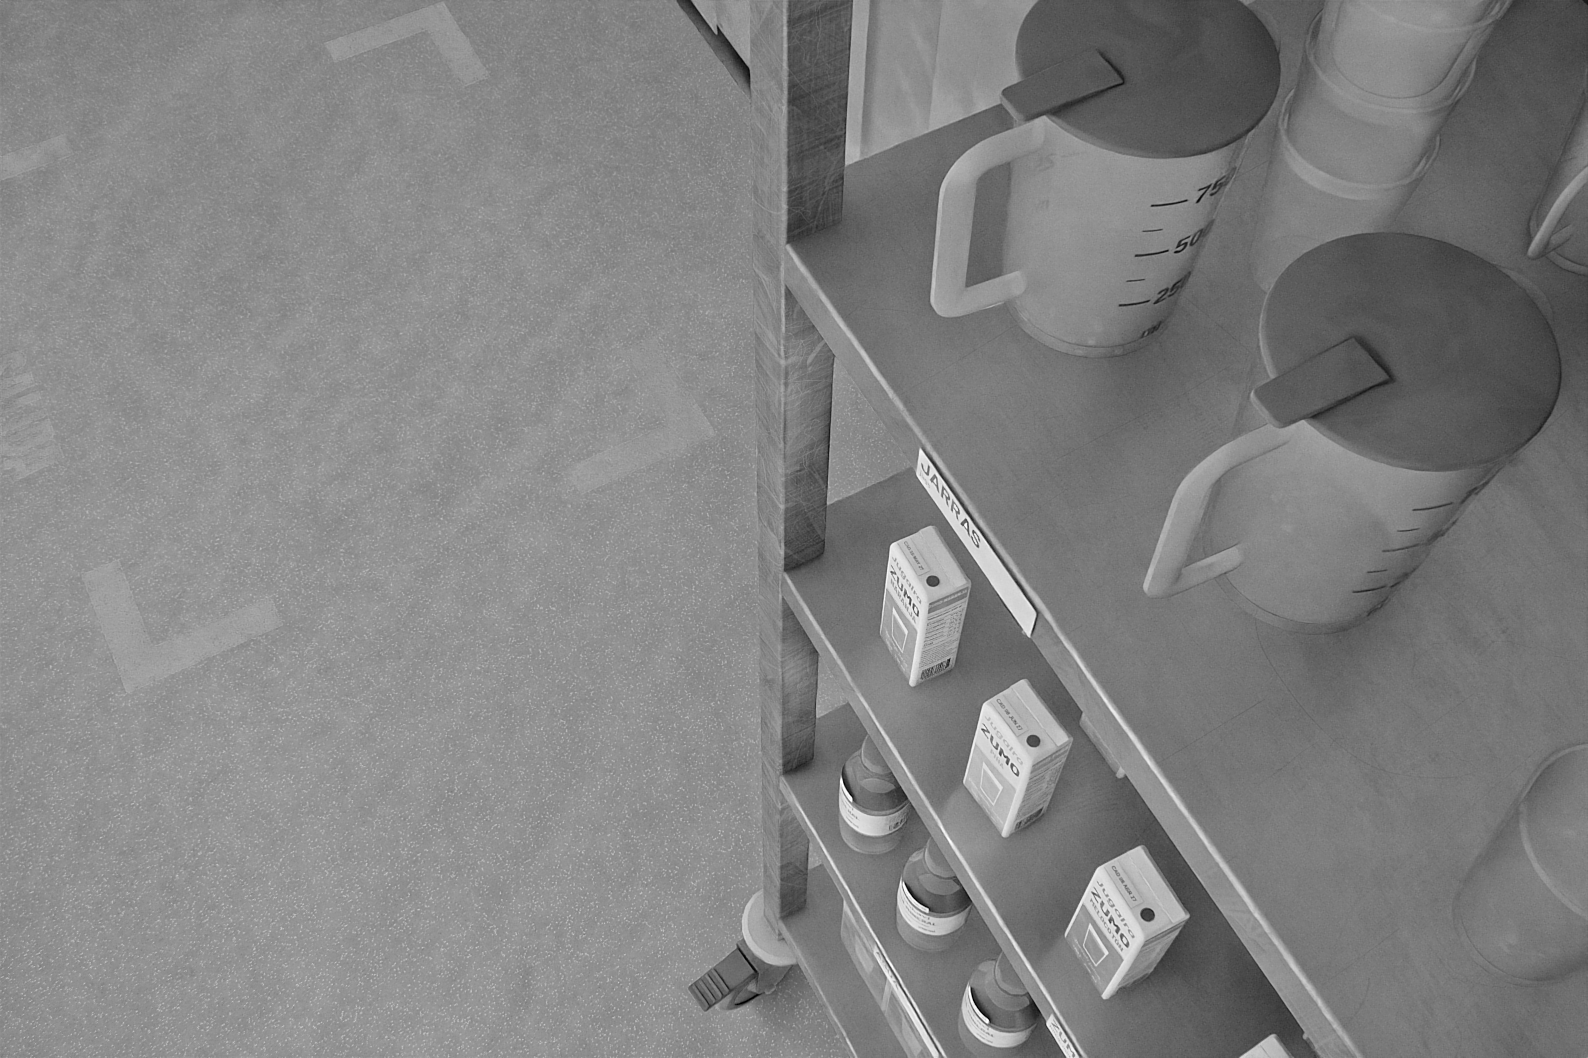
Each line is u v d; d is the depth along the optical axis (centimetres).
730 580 230.0
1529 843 69.0
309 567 230.5
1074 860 103.8
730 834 211.4
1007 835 104.1
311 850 209.8
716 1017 199.7
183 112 273.7
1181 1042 98.2
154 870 208.3
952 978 136.1
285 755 216.3
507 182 266.6
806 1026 199.2
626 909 206.3
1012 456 78.5
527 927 205.0
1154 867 91.2
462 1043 197.9
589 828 211.6
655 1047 197.8
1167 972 100.3
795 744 140.8
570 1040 198.1
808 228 84.7
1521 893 67.9
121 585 228.6
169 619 226.2
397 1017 199.4
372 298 254.5
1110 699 72.2
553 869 208.8
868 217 85.9
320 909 206.0
